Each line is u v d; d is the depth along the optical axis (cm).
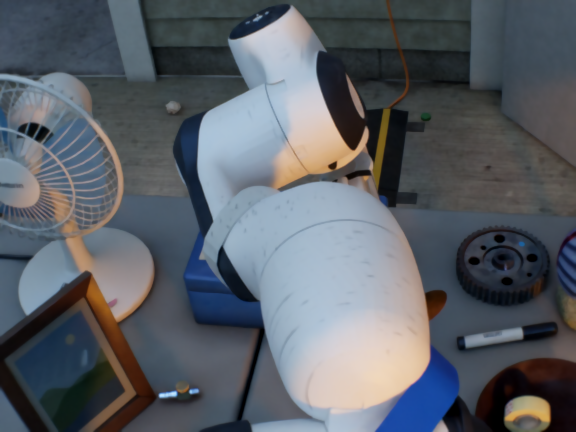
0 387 92.2
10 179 101.9
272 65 79.6
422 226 128.0
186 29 287.0
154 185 257.9
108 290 120.9
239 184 78.6
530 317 112.9
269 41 80.7
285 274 54.5
